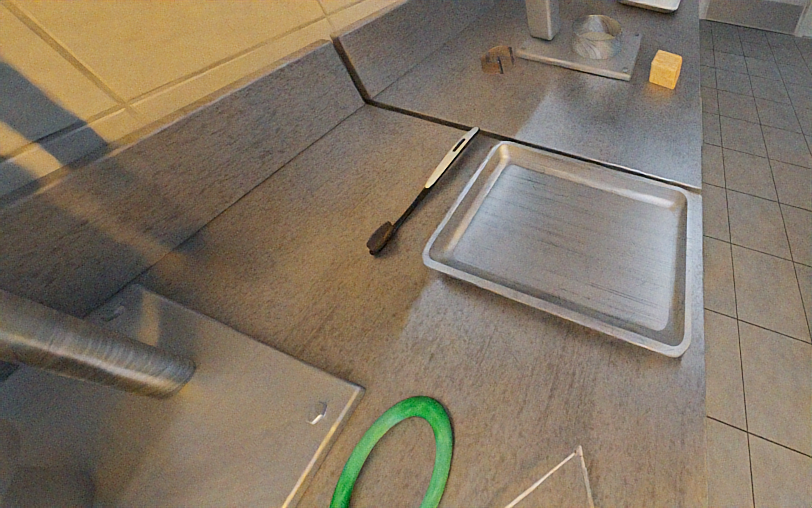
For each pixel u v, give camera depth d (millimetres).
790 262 1317
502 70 561
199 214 318
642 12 823
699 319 290
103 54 258
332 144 417
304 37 399
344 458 212
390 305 282
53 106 240
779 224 1451
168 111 297
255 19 349
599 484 211
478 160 413
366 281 295
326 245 318
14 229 225
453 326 273
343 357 252
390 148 419
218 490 191
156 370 210
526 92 531
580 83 561
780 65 2577
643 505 206
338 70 432
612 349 268
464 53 611
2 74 220
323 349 255
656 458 222
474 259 316
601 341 272
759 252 1341
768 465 872
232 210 339
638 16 801
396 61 524
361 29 456
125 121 274
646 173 417
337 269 301
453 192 374
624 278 312
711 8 3093
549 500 205
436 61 583
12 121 226
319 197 357
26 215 228
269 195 355
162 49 288
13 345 159
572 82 562
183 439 206
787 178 1665
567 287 302
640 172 418
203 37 312
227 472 196
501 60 601
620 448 224
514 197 373
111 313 250
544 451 221
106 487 189
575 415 236
